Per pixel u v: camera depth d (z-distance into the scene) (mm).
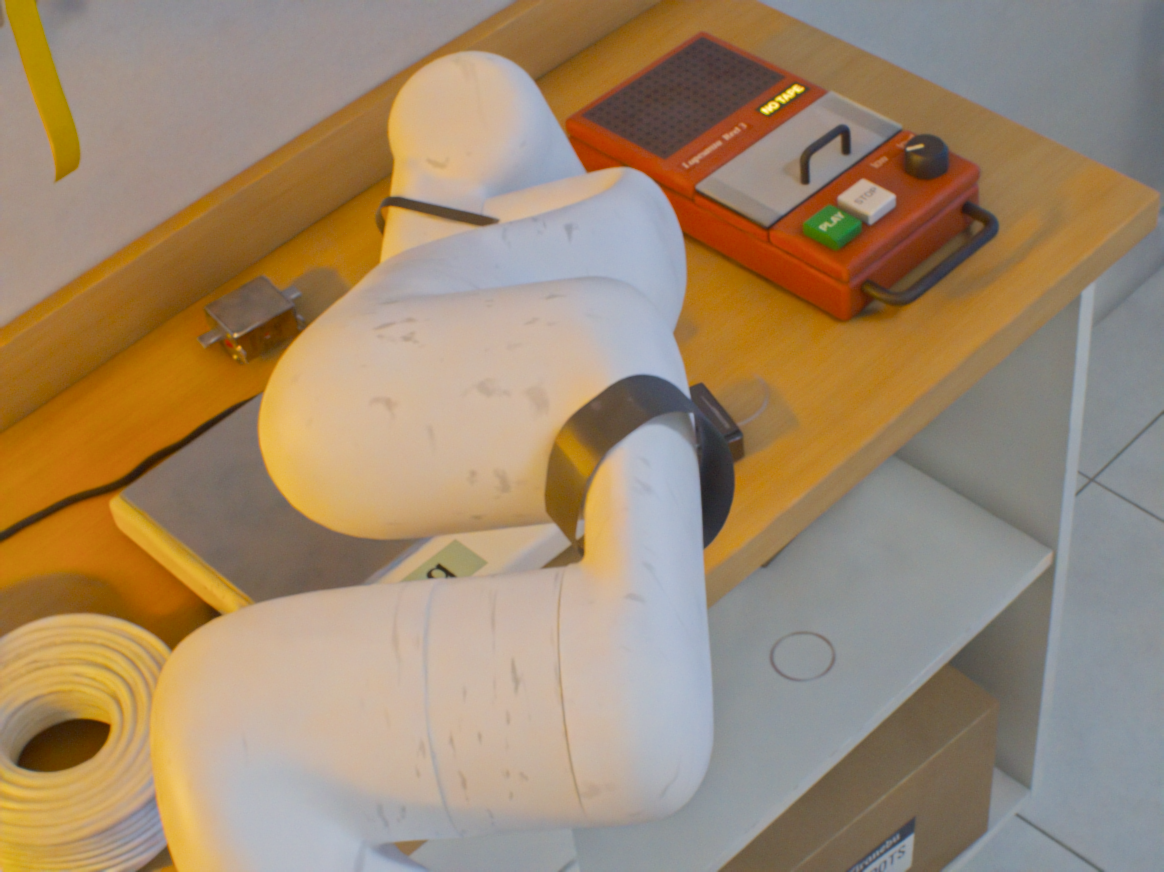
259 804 654
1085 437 2617
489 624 662
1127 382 2675
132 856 1213
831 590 1870
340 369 723
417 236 984
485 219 976
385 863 688
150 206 1526
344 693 658
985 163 1600
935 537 1900
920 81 1678
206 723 661
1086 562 2479
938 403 1460
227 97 1527
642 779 652
